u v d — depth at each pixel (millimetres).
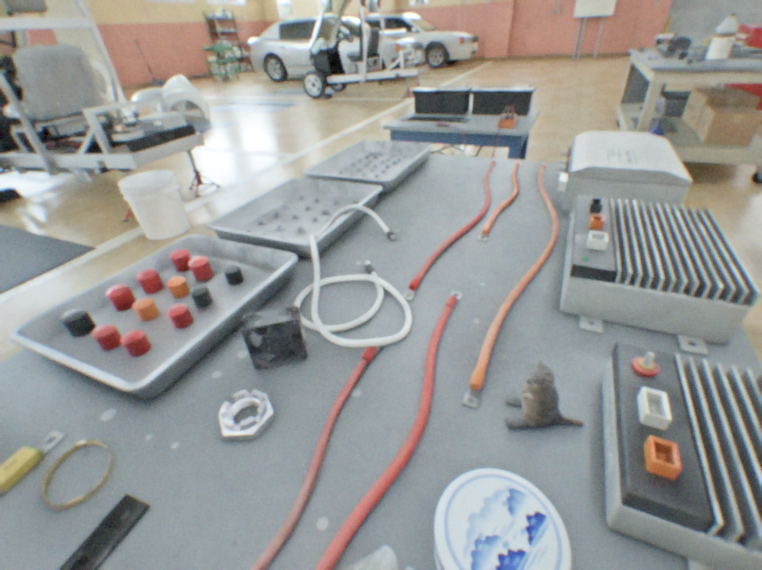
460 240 636
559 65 9578
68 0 8766
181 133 2677
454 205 760
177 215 2367
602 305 439
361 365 400
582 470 304
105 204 2951
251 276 573
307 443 337
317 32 6443
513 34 11331
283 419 359
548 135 3957
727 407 294
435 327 445
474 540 236
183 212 2421
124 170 2480
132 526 286
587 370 389
